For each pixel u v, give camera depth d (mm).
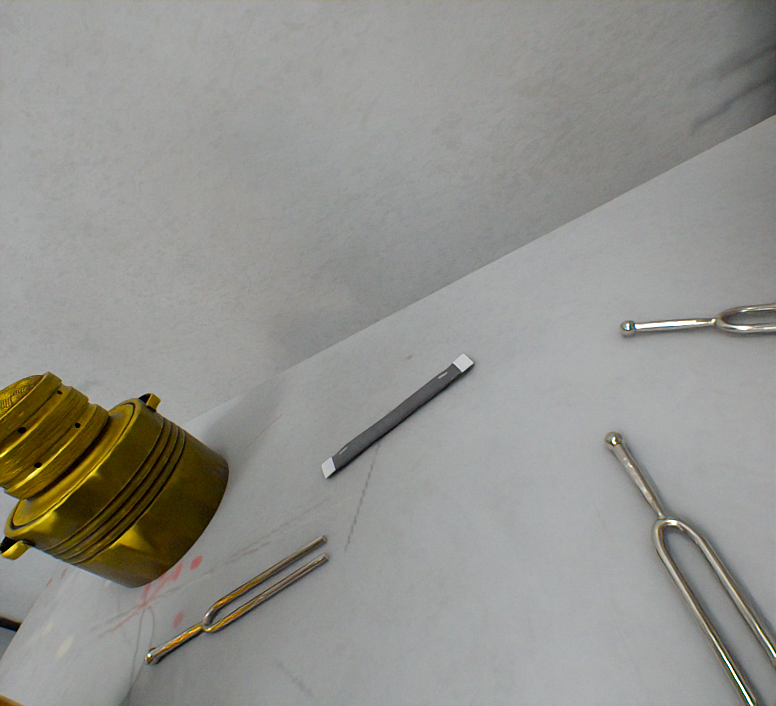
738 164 237
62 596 292
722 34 306
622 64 315
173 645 197
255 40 296
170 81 309
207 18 287
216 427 358
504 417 196
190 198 364
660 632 112
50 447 215
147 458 239
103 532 222
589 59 312
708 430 142
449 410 219
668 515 131
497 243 405
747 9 296
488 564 150
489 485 174
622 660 112
